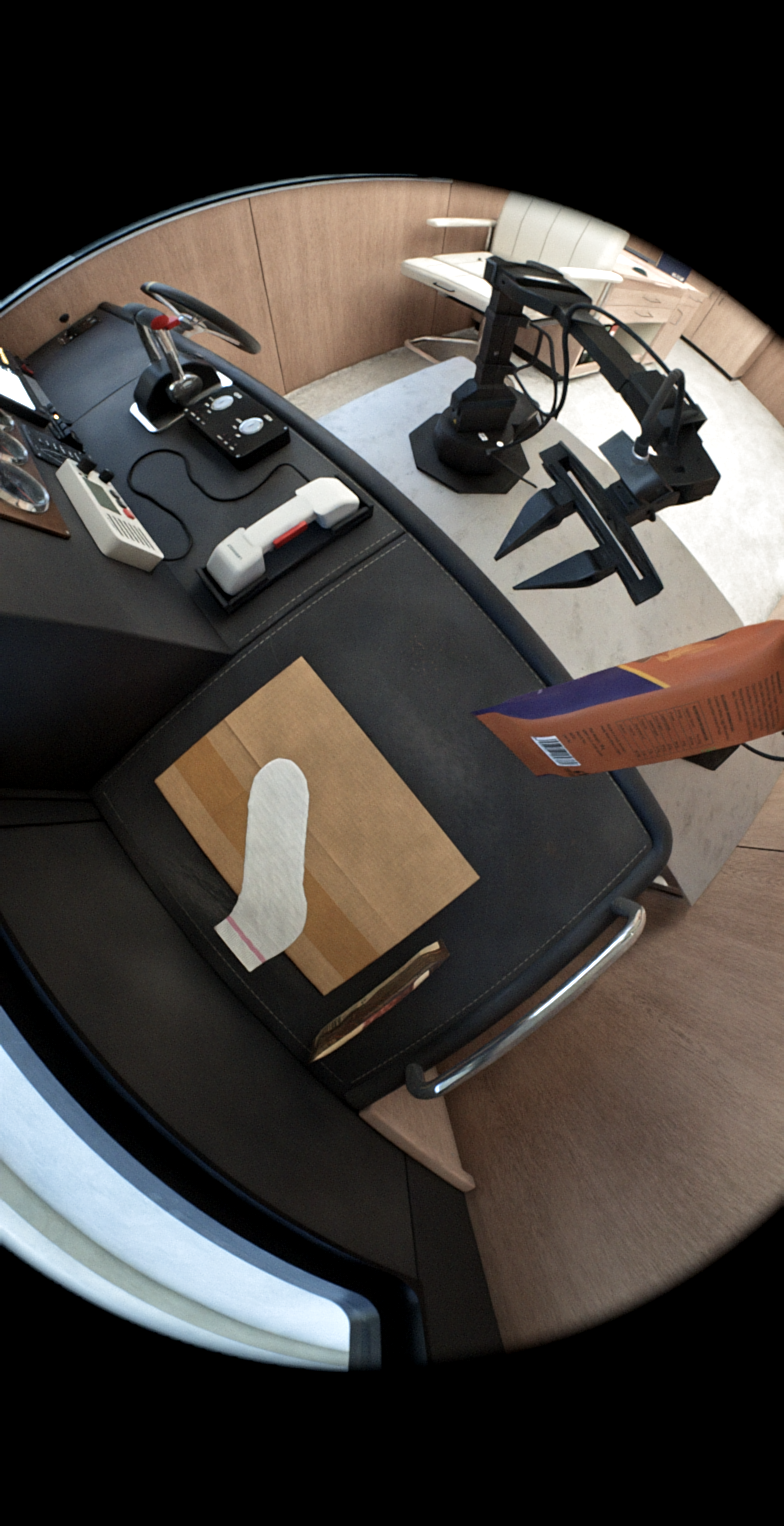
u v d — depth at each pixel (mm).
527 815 506
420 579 518
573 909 501
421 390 708
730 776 674
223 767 503
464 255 821
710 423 1517
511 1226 360
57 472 378
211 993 454
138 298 628
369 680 512
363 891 497
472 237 818
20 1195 371
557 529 693
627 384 264
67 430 466
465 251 919
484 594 508
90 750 436
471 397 531
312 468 526
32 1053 210
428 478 696
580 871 503
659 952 700
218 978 492
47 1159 422
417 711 511
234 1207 232
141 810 504
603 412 1497
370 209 565
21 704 285
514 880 502
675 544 695
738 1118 280
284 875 495
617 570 340
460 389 529
